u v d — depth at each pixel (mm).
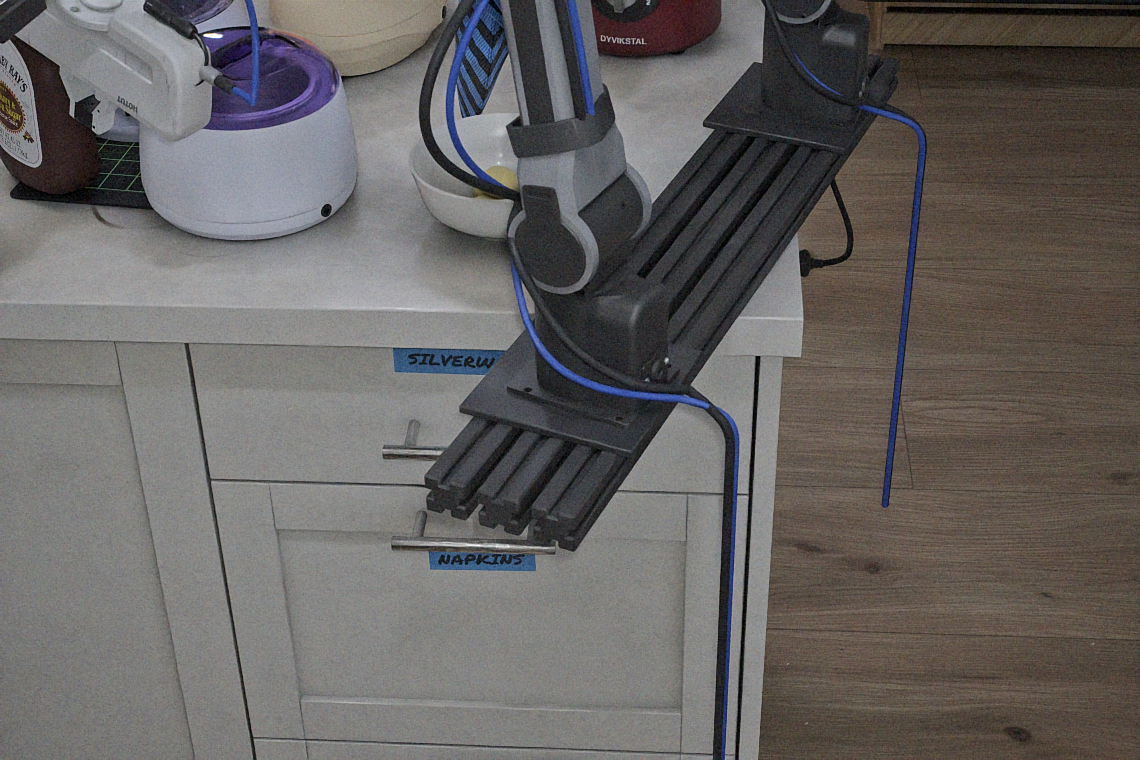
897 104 3667
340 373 1473
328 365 1469
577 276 1163
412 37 1746
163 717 1727
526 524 1187
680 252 1409
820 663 2379
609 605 1609
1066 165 3451
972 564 2532
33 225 1520
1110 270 3146
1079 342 2969
